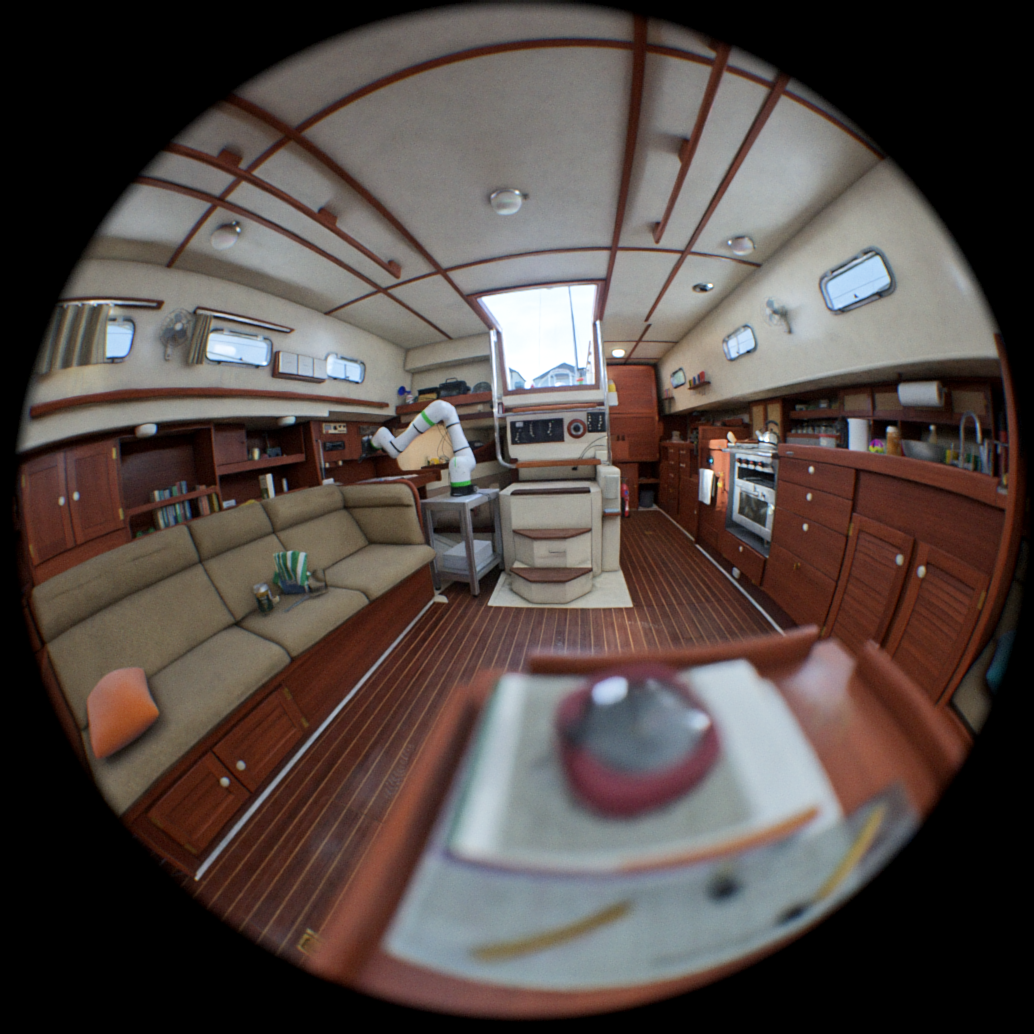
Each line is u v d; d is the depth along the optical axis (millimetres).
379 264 1018
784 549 1152
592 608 1652
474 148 488
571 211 859
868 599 565
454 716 170
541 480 2522
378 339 2070
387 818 91
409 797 106
